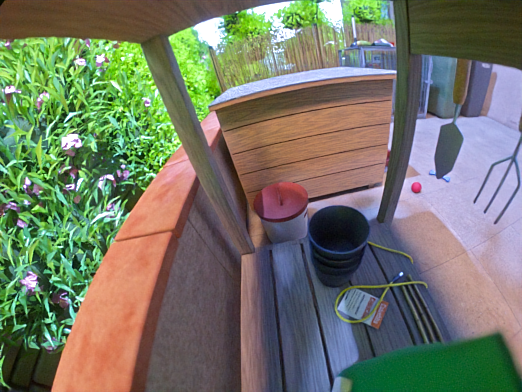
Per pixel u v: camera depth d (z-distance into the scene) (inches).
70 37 3.58
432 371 2.51
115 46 24.23
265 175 33.86
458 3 3.86
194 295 13.57
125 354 5.71
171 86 10.89
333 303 16.13
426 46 7.81
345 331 13.72
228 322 18.01
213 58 63.15
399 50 10.36
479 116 56.39
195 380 9.31
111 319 7.24
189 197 16.01
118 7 3.77
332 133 29.30
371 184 37.80
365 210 33.96
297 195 29.45
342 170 34.16
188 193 16.00
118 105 30.18
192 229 16.35
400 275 15.67
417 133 53.25
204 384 9.94
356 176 35.25
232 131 28.17
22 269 9.63
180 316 10.93
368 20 60.21
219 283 18.96
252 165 32.36
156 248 11.08
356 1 53.82
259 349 14.22
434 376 2.35
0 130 8.77
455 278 18.40
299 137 29.55
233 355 16.25
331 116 27.40
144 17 5.55
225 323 17.25
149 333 7.21
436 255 22.30
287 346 13.97
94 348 5.82
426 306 12.35
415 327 11.66
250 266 21.93
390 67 65.66
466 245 21.07
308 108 26.49
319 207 37.77
